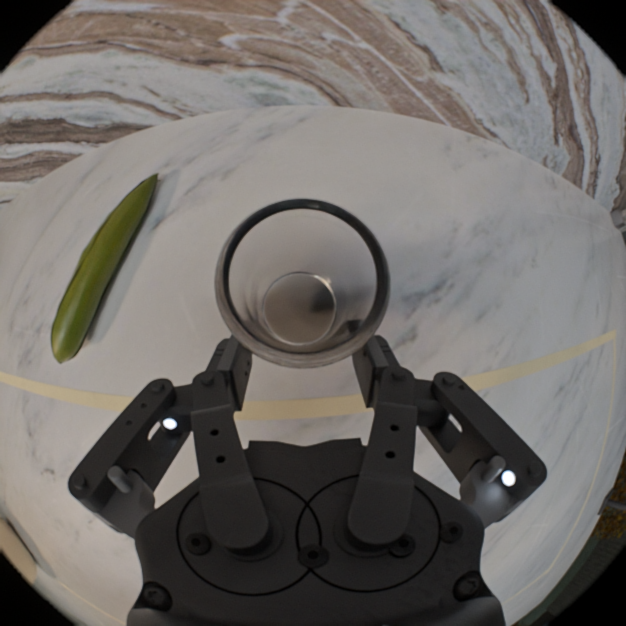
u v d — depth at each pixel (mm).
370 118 212
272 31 115
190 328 174
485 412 68
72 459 145
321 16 100
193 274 179
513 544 153
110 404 160
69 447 147
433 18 83
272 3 84
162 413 75
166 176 190
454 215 201
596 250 224
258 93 188
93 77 95
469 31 83
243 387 111
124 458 53
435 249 194
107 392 161
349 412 172
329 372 175
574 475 170
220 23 96
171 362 169
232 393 97
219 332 175
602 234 235
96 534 130
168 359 169
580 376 190
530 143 201
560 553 138
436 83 162
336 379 175
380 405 70
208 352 172
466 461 65
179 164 192
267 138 200
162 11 61
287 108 208
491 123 195
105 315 170
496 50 91
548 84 94
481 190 209
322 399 172
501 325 189
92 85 104
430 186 203
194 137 198
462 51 111
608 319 208
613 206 229
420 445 171
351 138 206
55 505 126
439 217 199
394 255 190
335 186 196
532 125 169
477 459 62
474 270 194
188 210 186
